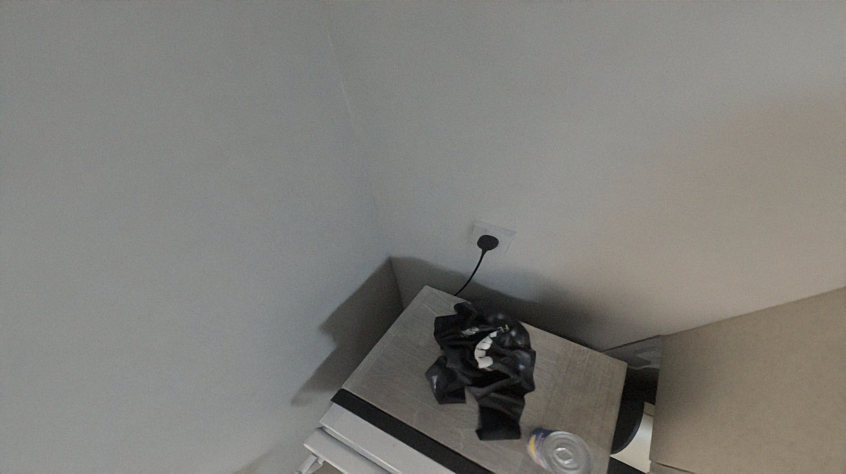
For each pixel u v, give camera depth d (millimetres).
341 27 358
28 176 226
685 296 496
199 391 518
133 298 340
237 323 511
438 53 333
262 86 339
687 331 568
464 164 462
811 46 212
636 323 638
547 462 394
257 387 680
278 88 356
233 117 330
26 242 244
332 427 688
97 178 260
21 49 195
